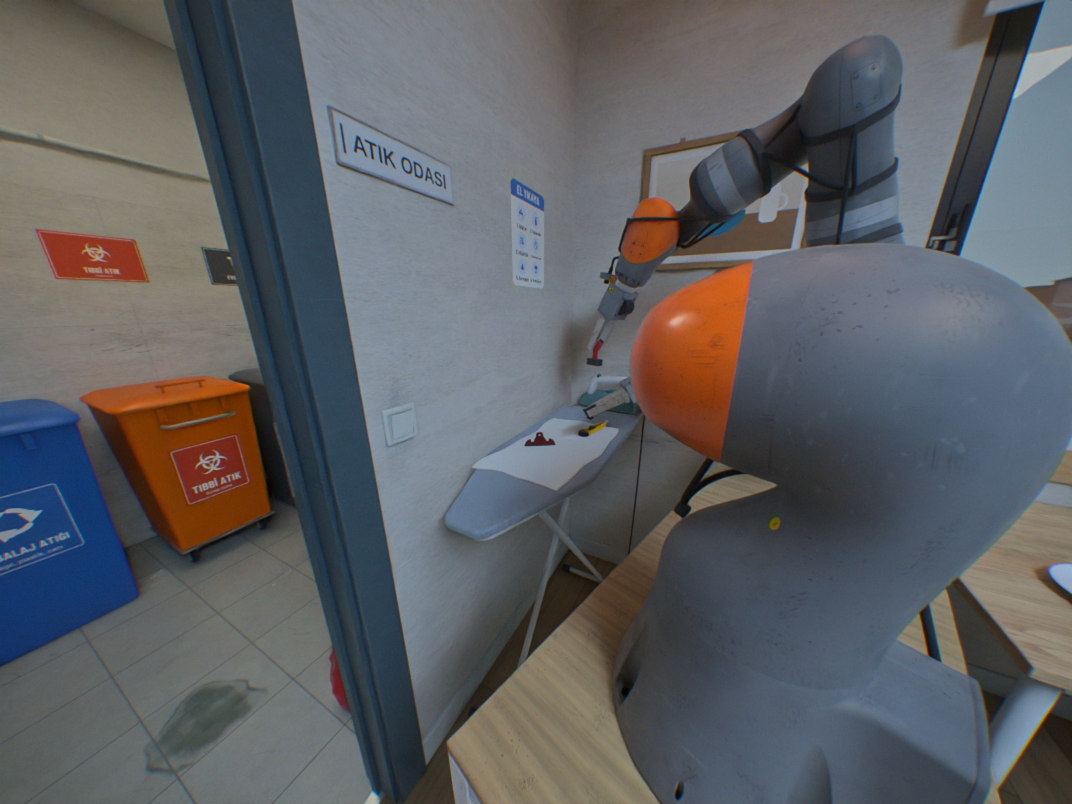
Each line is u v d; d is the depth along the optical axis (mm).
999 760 625
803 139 608
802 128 607
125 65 1661
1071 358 155
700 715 268
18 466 1217
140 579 1661
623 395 919
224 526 1797
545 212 1182
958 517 170
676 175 1185
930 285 163
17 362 1513
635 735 316
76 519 1354
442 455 887
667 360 239
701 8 1048
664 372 242
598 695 368
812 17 948
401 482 779
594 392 1434
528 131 1030
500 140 922
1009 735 609
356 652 754
